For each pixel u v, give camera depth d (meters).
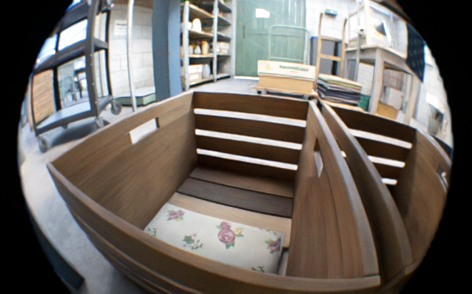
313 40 2.634
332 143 0.226
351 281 0.066
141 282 0.218
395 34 2.153
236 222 0.454
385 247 0.096
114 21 1.287
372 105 1.219
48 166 0.147
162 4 0.401
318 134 0.308
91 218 0.123
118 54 1.547
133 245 0.103
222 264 0.085
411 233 0.292
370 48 1.148
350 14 1.430
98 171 0.260
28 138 0.988
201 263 0.085
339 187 0.160
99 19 1.074
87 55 0.685
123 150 0.320
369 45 1.105
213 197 0.539
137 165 0.368
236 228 0.392
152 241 0.094
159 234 0.360
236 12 3.336
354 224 0.107
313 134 0.359
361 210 0.115
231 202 0.522
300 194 0.403
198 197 0.539
